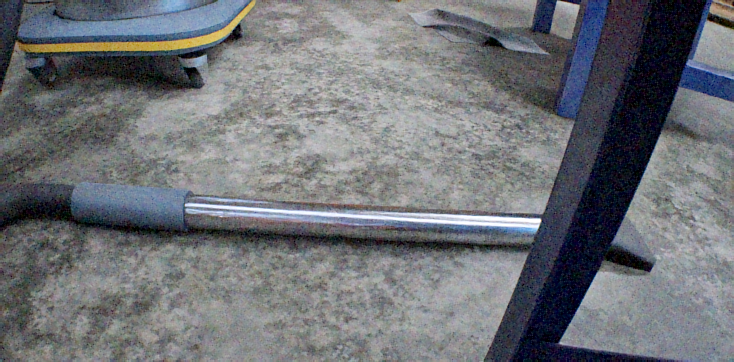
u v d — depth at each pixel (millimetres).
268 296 378
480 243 439
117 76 741
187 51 641
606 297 404
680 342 358
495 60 957
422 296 394
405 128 652
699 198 569
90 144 551
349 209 428
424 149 606
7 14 411
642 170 153
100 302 348
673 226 508
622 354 201
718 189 596
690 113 850
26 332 309
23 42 605
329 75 796
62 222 423
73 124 591
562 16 1483
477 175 565
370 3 1303
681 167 640
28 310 327
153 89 703
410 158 584
